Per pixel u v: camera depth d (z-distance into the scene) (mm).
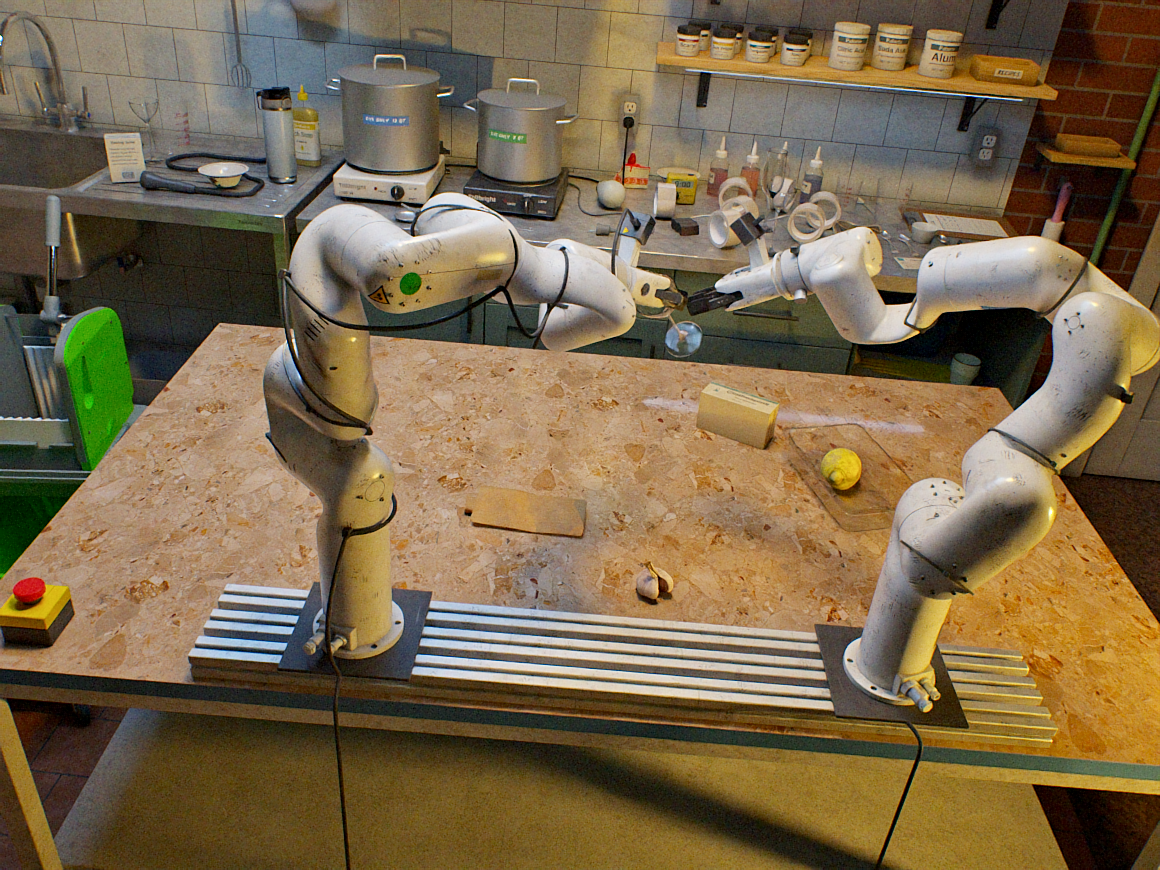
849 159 2889
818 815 1825
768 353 2574
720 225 2525
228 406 1945
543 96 2557
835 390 2190
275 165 2666
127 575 1498
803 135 2864
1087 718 1385
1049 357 3161
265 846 1689
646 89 2833
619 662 1359
